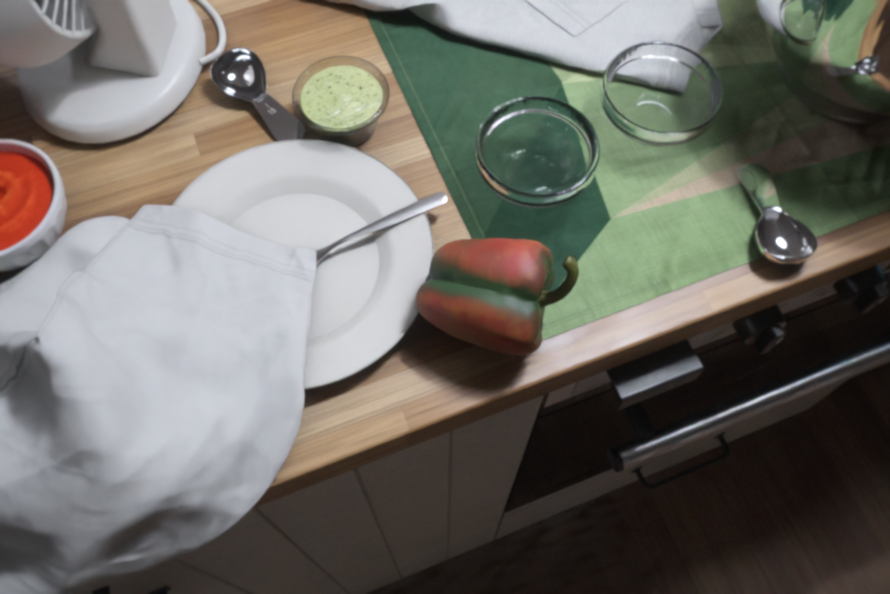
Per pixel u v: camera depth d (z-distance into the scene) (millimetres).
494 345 519
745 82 661
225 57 650
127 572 509
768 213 598
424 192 616
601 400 740
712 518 1413
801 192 616
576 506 1422
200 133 639
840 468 1451
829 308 773
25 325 510
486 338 515
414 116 646
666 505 1423
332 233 595
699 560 1383
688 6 687
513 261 506
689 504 1423
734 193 615
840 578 1371
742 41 679
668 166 626
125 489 463
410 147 634
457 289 515
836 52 535
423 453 659
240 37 681
